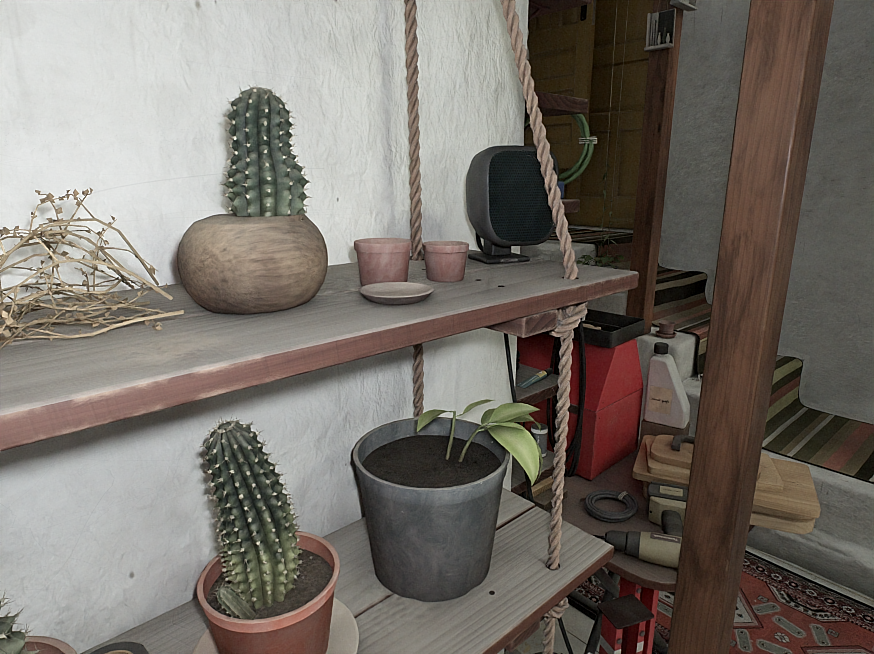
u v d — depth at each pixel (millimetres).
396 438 674
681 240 3320
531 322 485
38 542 487
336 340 349
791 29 662
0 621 355
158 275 513
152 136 488
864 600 2099
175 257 520
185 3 486
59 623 510
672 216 3334
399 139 664
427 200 711
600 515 1348
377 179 654
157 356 311
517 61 543
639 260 2551
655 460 1437
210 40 505
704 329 2686
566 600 646
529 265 630
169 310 418
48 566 495
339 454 691
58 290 359
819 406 2938
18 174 431
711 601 860
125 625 551
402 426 676
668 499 1321
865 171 2636
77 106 448
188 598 591
